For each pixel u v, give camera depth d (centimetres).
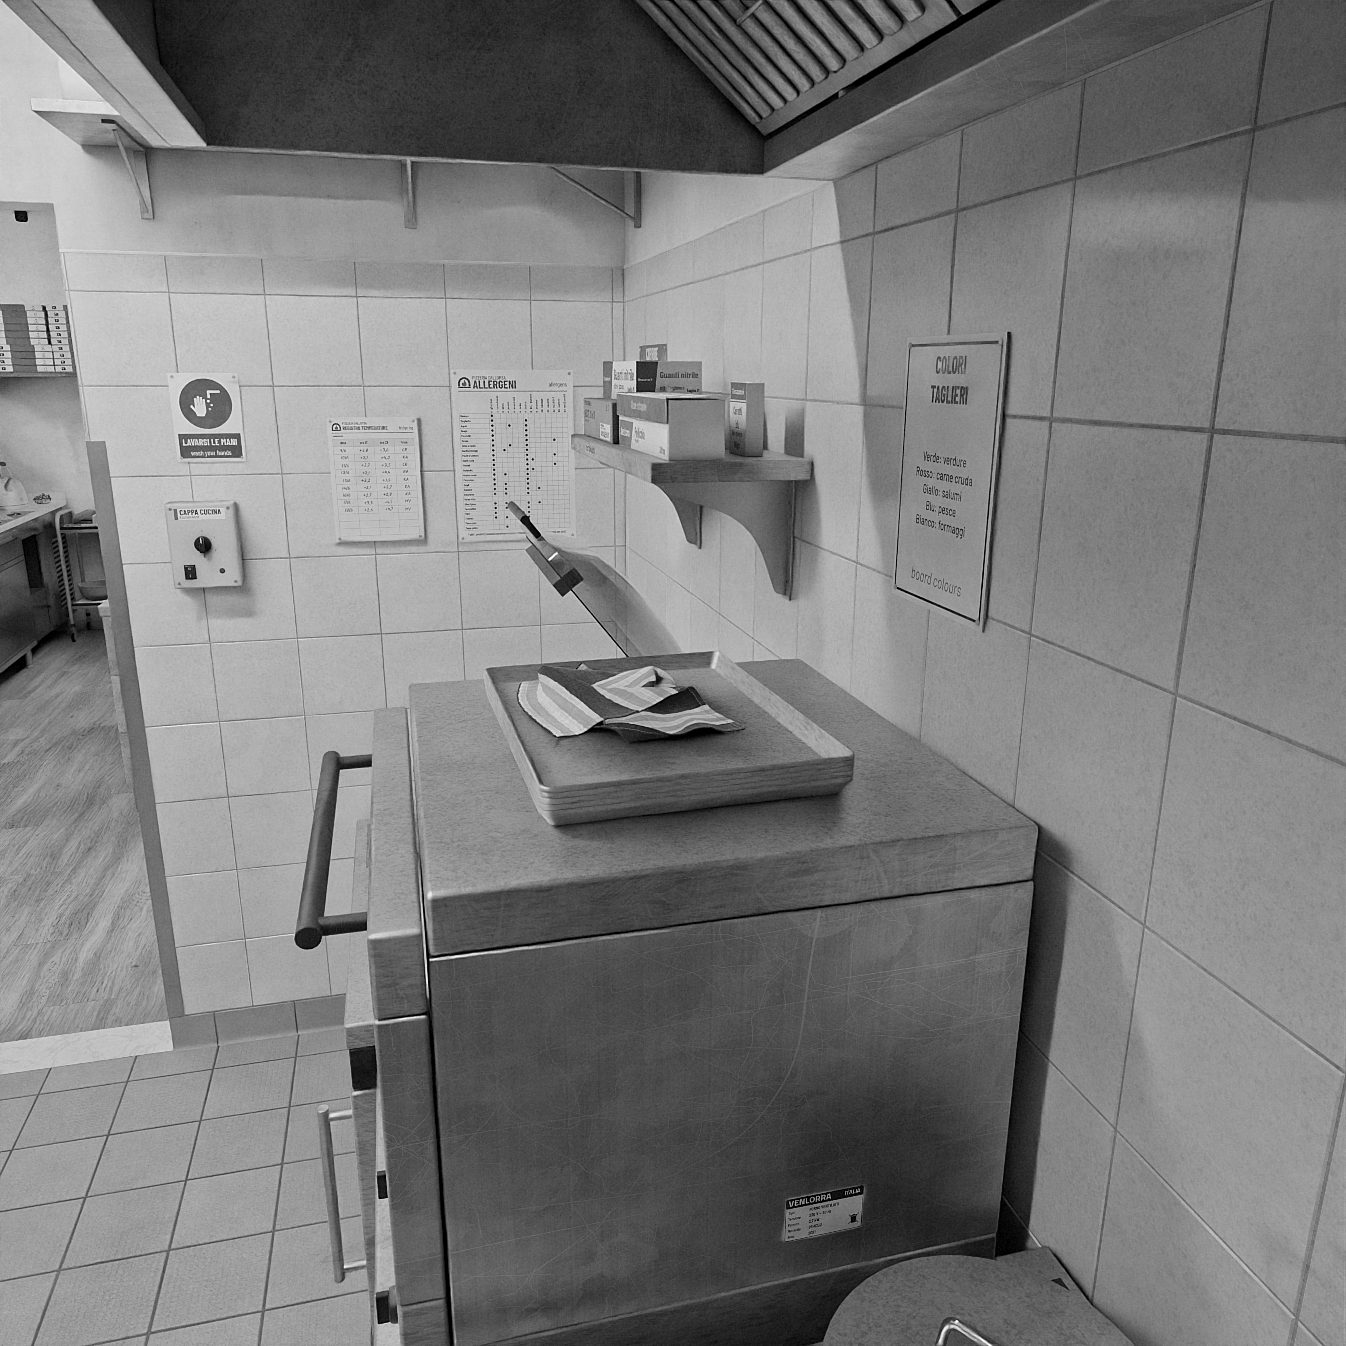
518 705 120.0
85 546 729.2
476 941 83.7
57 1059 281.8
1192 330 79.5
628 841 90.9
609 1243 94.8
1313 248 68.8
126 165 218.1
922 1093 99.4
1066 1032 101.1
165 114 104.2
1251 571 75.6
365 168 242.5
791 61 112.4
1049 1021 103.8
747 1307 100.9
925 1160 101.7
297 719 271.0
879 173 126.8
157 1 115.0
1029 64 85.9
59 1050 285.5
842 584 145.3
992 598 108.8
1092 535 92.5
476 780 104.2
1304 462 70.6
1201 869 82.3
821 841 91.0
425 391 258.0
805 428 154.5
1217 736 79.8
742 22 109.7
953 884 93.9
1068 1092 101.4
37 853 400.9
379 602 268.6
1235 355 75.7
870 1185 100.7
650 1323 98.4
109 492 246.1
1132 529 87.4
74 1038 290.6
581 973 86.8
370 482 259.0
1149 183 82.9
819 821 95.1
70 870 387.5
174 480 249.1
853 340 136.8
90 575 734.8
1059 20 76.1
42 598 666.0
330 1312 206.7
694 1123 93.7
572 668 130.8
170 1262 218.1
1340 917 70.1
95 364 238.7
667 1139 93.4
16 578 619.8
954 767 108.3
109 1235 224.8
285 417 251.6
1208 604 79.8
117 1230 226.1
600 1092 90.3
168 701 261.8
